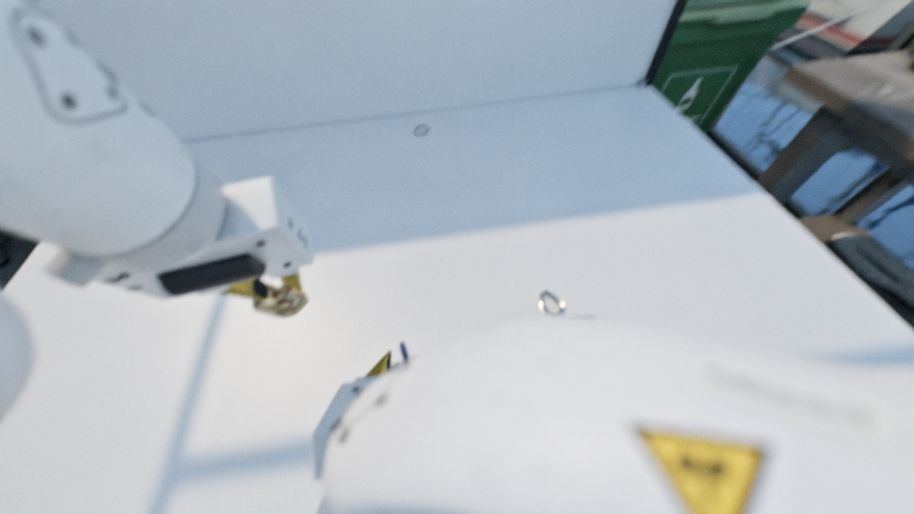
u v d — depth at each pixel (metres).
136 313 0.681
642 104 1.035
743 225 0.728
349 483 0.109
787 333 0.581
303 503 0.474
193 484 0.496
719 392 0.072
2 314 0.098
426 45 0.934
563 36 0.962
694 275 0.660
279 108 1.015
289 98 0.996
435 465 0.085
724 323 0.598
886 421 0.064
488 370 0.098
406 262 0.720
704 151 0.884
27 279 0.752
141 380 0.596
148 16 0.806
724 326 0.595
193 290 0.244
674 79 1.207
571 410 0.077
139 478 0.504
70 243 0.150
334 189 0.877
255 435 0.531
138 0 0.782
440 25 0.901
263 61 0.912
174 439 0.534
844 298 0.613
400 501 0.090
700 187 0.805
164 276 0.235
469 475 0.078
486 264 0.705
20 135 0.106
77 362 0.624
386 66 0.962
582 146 0.926
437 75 1.000
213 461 0.512
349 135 1.024
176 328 0.655
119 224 0.151
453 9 0.876
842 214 1.327
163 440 0.534
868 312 0.595
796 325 0.588
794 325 0.588
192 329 0.652
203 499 0.484
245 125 1.042
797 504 0.057
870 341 0.564
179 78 0.918
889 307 1.101
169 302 0.693
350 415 0.139
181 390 0.581
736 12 1.036
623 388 0.077
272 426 0.538
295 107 1.019
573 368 0.085
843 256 1.228
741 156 1.923
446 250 0.734
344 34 0.888
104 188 0.136
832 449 0.061
